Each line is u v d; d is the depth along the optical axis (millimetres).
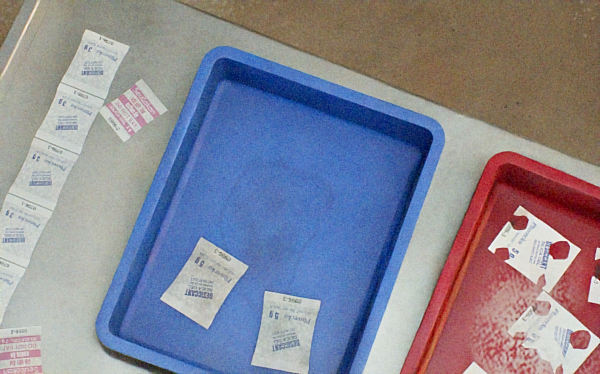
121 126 1283
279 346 1231
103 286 1251
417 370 1228
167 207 1259
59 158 1275
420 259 1261
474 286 1252
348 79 1300
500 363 1236
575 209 1264
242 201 1267
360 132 1284
